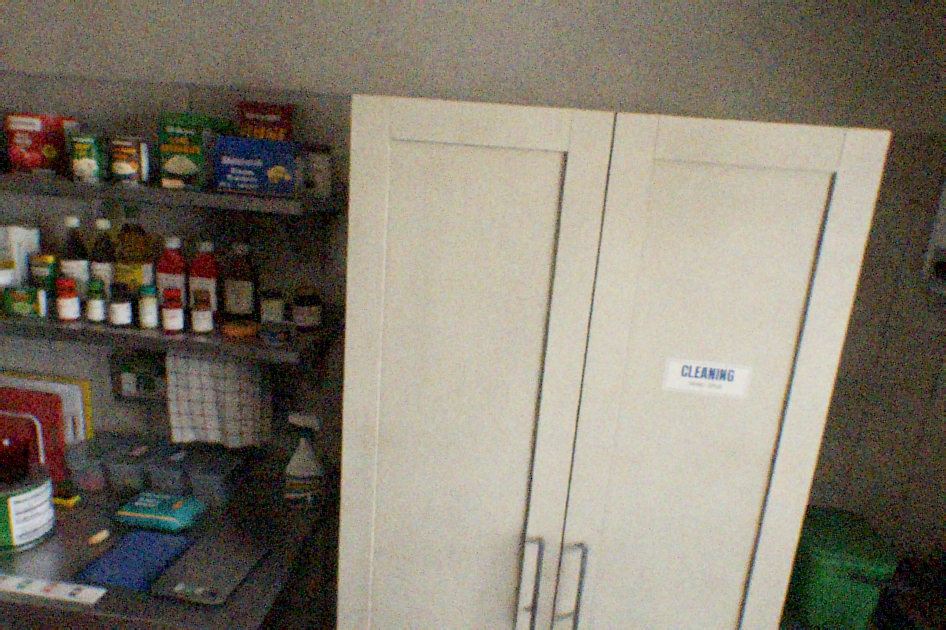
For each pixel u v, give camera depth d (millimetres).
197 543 1451
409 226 1104
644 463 1160
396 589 1283
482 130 1045
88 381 1808
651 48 1442
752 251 1051
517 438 1176
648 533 1193
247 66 1551
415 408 1185
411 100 1046
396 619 1300
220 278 1593
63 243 1716
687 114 1467
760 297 1067
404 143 1072
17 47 1602
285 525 1580
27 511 1400
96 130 1631
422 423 1190
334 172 1589
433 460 1206
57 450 1669
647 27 1433
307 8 1504
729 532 1174
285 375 1739
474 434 1184
